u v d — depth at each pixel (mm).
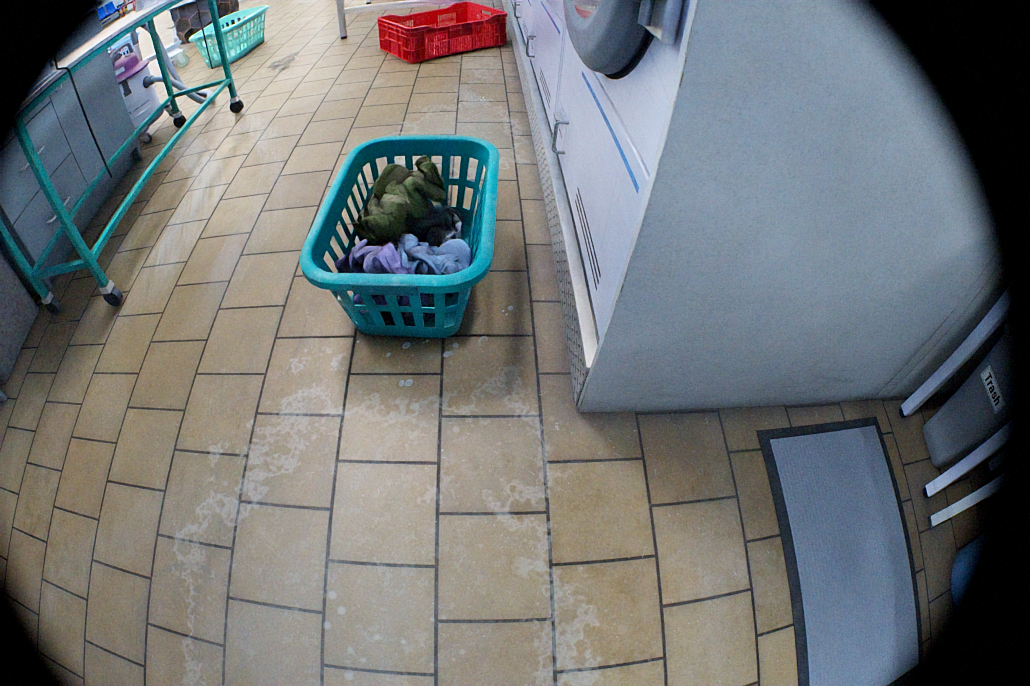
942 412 846
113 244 1315
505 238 1268
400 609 757
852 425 952
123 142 1469
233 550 795
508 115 1686
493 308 1131
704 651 699
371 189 1187
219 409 966
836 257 588
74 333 1088
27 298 1071
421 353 1057
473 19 2273
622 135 656
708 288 665
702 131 447
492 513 863
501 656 714
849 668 618
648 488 888
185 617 704
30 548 708
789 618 714
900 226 511
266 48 2441
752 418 973
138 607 696
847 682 599
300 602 751
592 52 599
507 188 1399
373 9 2236
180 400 975
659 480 897
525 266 1210
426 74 1943
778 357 821
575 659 708
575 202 1026
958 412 775
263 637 705
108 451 887
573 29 679
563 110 1116
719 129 441
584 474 906
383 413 974
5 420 899
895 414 971
